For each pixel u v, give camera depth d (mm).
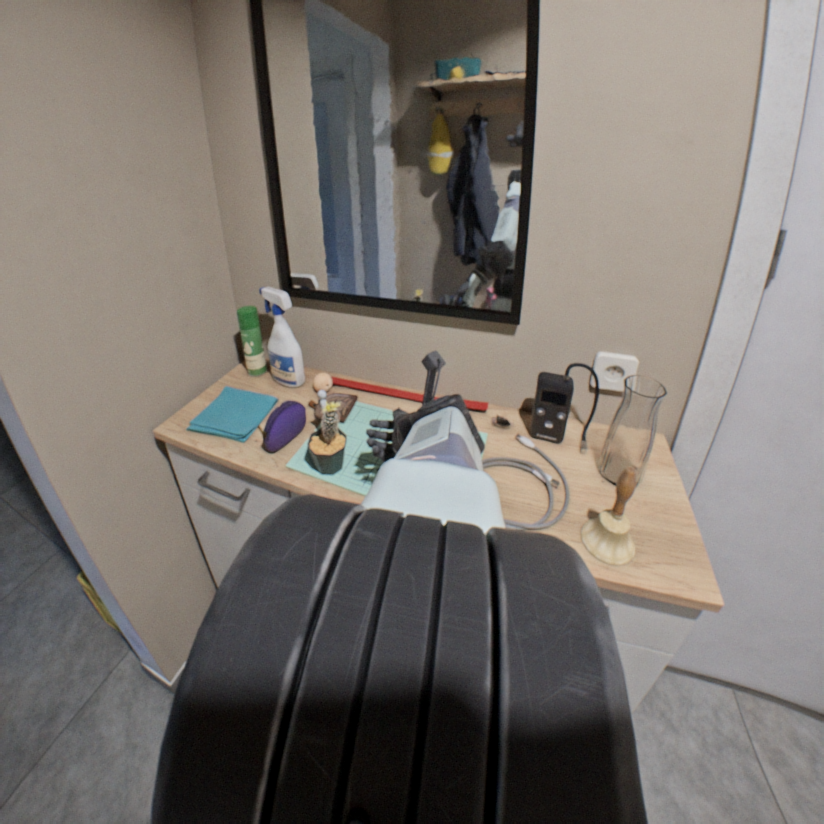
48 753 813
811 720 780
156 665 916
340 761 57
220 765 58
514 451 744
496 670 68
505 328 819
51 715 888
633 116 601
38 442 643
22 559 1348
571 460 708
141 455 858
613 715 56
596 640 67
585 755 52
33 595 1216
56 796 744
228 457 767
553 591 78
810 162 509
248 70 859
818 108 481
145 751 832
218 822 54
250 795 55
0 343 580
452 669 66
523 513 609
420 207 794
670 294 665
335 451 696
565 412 719
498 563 88
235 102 902
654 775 734
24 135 585
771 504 690
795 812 673
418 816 51
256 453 776
